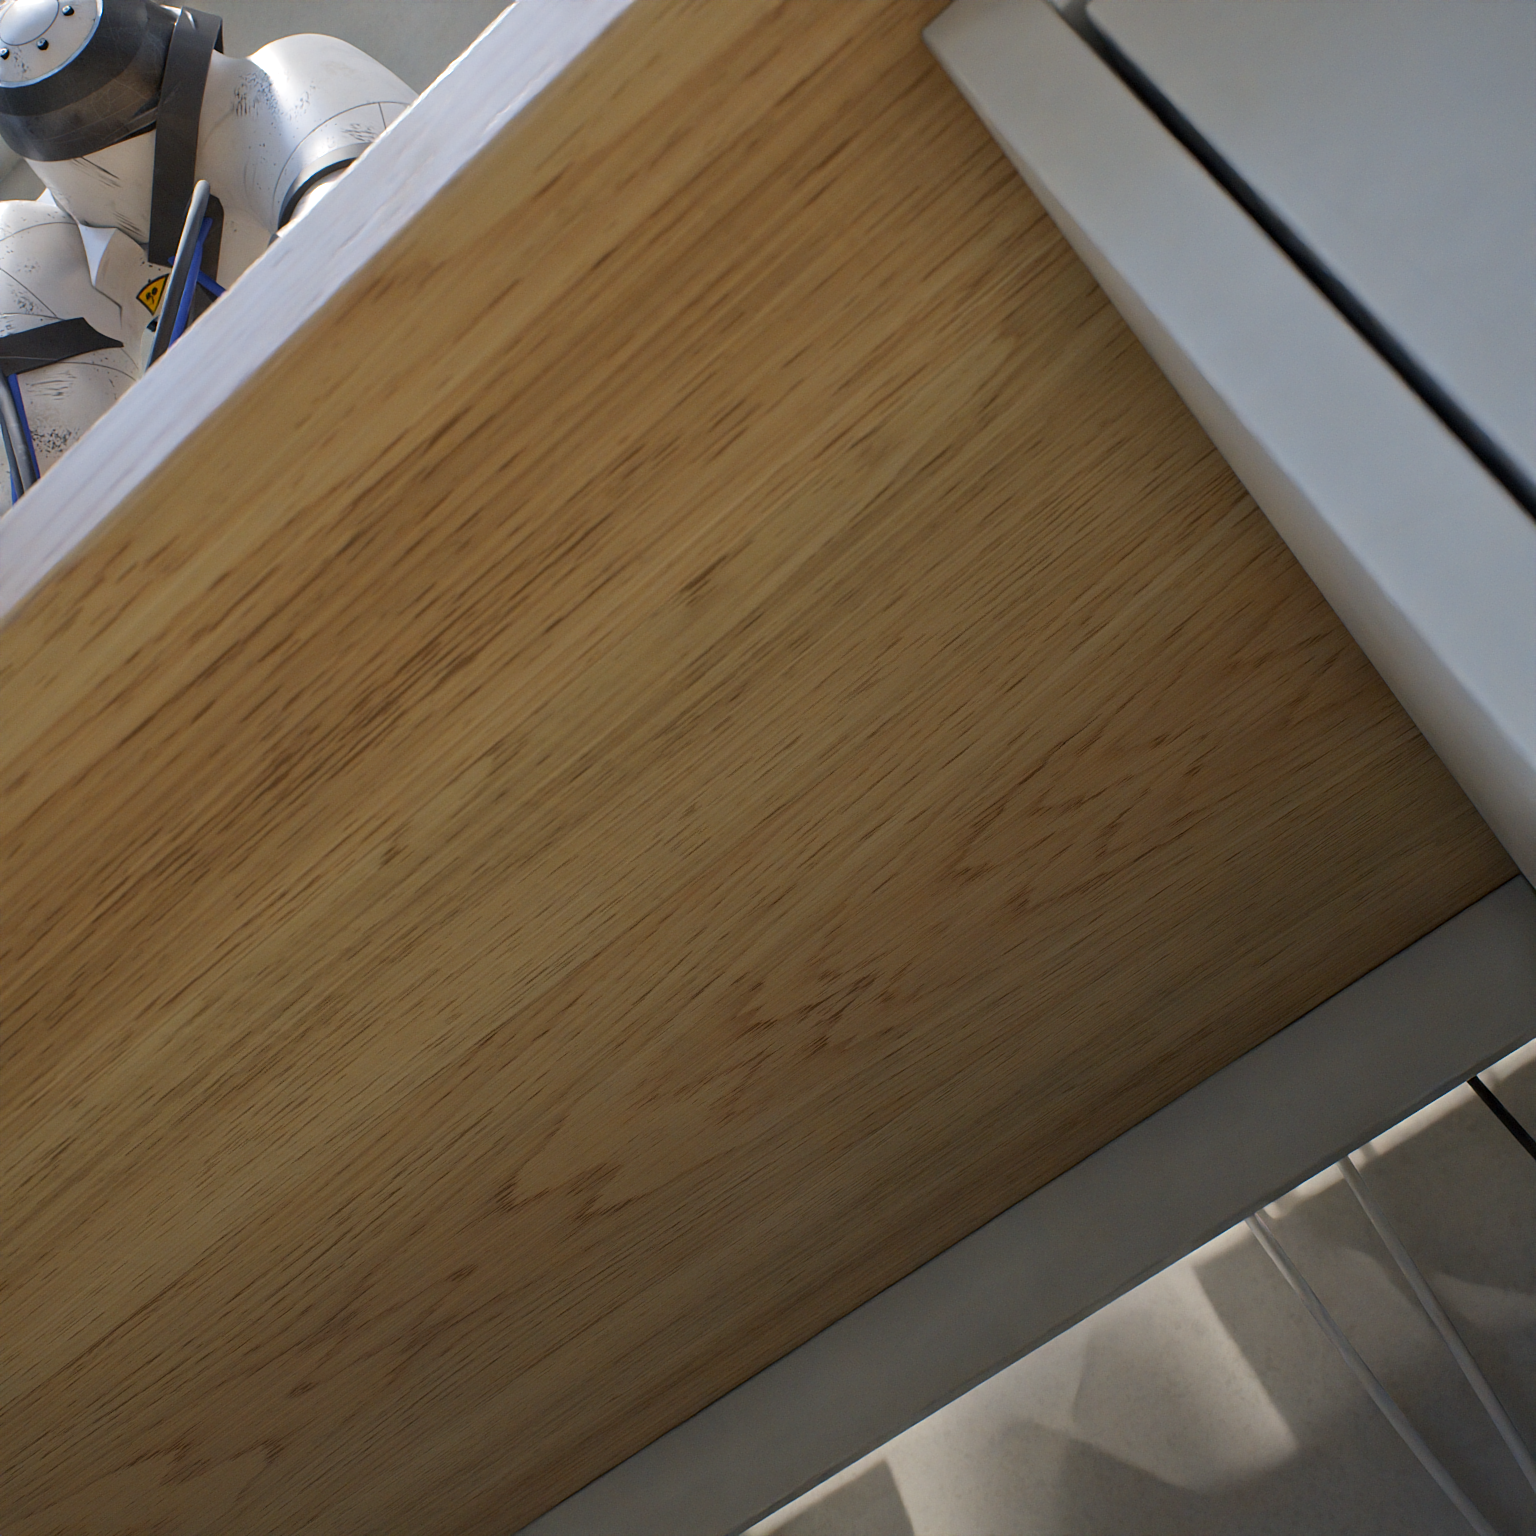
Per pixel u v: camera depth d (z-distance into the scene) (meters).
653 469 0.328
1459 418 0.213
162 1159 0.454
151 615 0.304
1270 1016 0.753
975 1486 0.897
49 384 0.831
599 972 0.473
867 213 0.300
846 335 0.321
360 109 0.828
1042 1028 0.648
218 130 0.862
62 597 0.293
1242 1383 0.841
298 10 1.748
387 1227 0.545
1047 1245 0.800
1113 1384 0.875
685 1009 0.512
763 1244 0.711
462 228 0.268
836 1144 0.654
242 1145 0.466
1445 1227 0.814
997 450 0.366
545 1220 0.594
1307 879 0.641
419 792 0.376
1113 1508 0.856
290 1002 0.420
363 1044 0.450
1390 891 0.690
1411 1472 0.789
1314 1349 0.828
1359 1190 0.809
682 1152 0.598
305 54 0.860
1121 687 0.469
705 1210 0.651
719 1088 0.568
